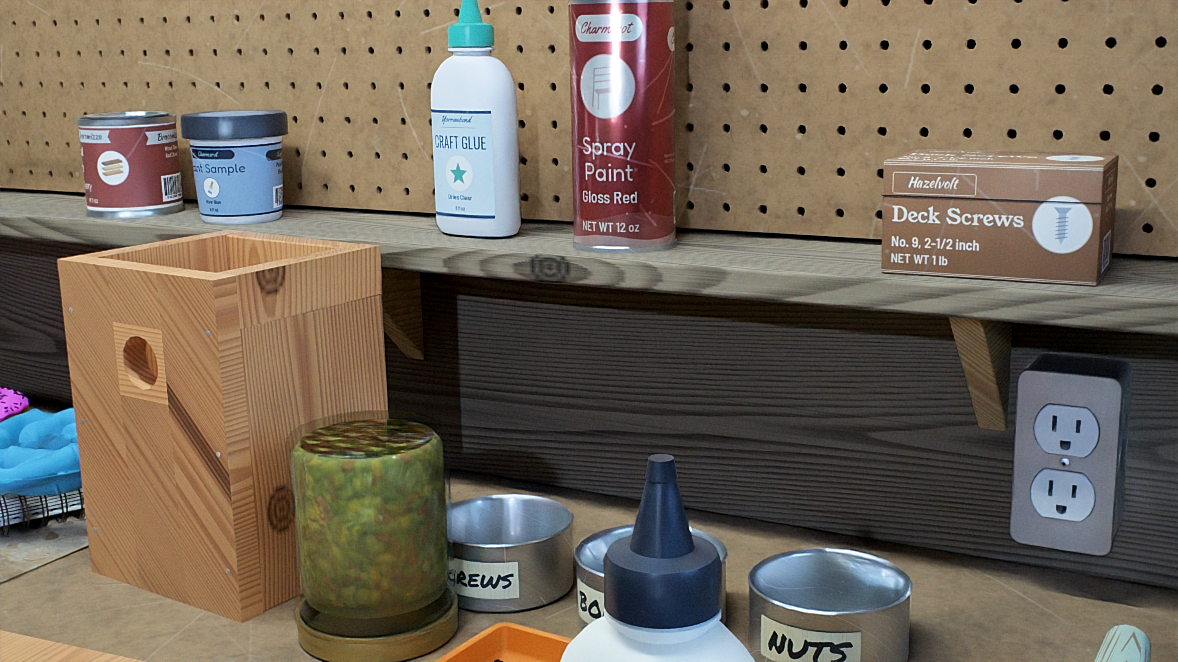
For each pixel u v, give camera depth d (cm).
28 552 88.4
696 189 88.0
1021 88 76.9
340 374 81.8
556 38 90.7
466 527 84.3
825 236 92.1
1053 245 69.5
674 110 82.8
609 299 93.2
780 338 87.6
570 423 96.9
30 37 115.1
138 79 110.0
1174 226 74.5
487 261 84.9
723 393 90.5
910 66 79.7
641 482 95.1
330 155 102.1
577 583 75.3
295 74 102.1
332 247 83.5
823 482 88.3
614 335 93.6
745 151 85.8
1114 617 75.8
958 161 71.0
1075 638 73.3
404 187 99.3
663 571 37.2
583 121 81.5
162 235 98.2
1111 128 75.1
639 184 81.3
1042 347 79.7
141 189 102.1
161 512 79.9
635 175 81.1
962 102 78.7
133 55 109.8
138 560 82.2
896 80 80.3
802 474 88.9
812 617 67.6
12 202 113.4
